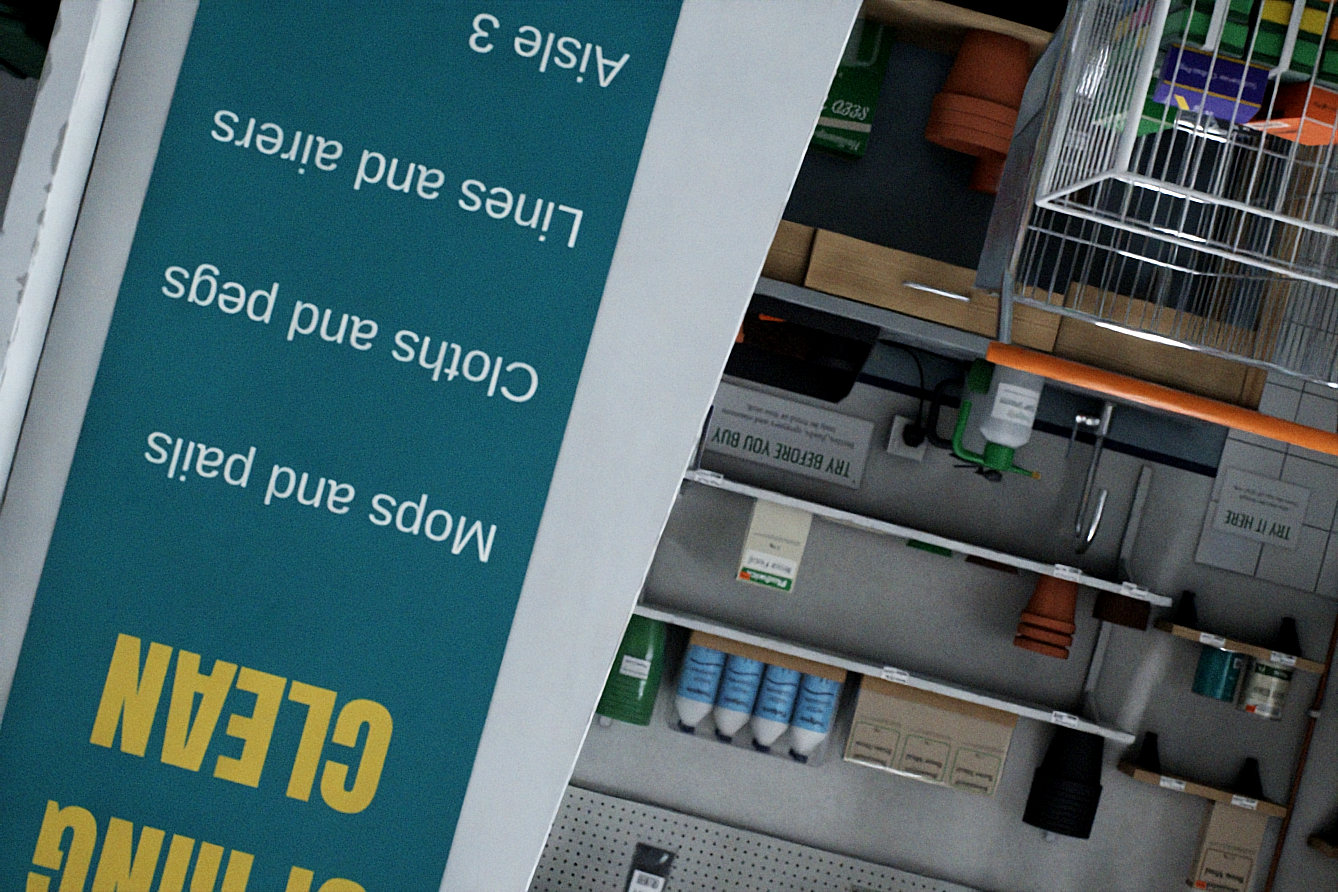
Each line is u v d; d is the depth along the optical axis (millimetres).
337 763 1504
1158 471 6841
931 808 6820
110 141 1495
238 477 1499
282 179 1499
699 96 1511
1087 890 6842
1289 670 6713
